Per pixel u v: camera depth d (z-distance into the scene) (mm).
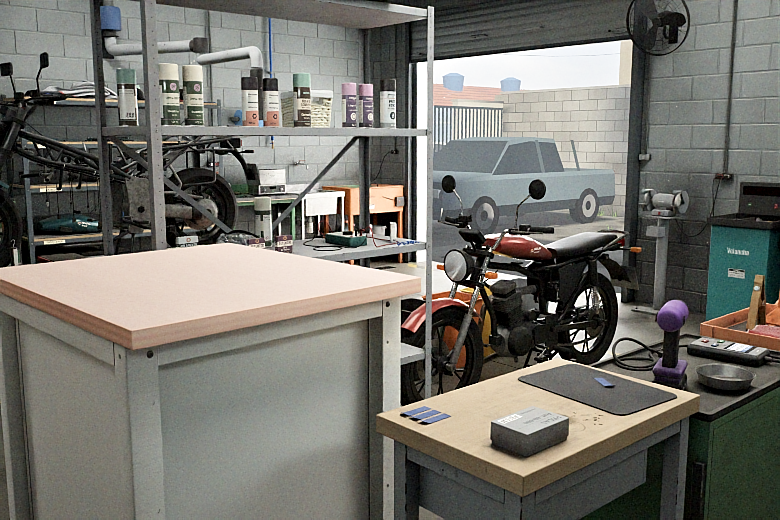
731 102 6029
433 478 1578
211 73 7646
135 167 7267
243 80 2610
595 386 1784
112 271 1893
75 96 6383
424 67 8729
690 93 6274
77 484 1700
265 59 8074
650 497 1912
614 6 6620
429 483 1589
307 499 1779
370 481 1909
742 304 5440
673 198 6219
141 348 1328
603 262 4901
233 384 1598
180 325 1377
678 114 6370
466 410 1636
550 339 4388
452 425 1550
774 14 5721
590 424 1556
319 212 8201
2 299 1833
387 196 8696
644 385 1791
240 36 7852
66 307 1515
